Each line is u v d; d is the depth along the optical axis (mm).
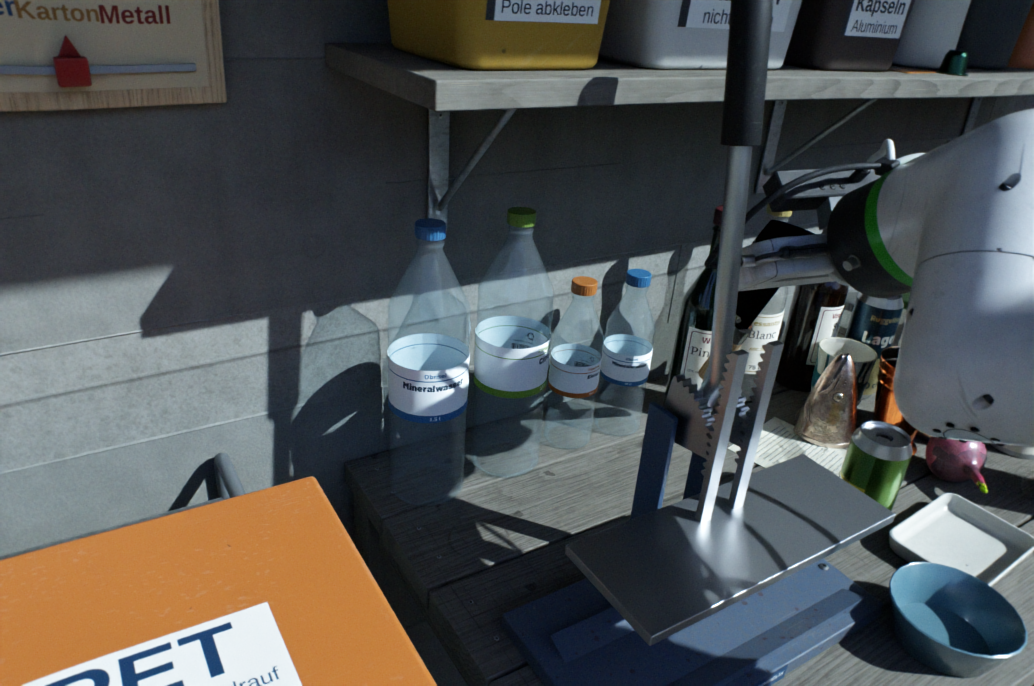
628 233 1010
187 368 767
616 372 962
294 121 719
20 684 502
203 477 829
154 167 671
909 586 750
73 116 620
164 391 765
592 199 952
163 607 569
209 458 823
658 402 1093
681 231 1062
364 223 802
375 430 926
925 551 830
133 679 509
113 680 507
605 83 598
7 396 685
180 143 674
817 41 772
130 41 606
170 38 620
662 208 1023
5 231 629
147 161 666
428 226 728
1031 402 431
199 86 648
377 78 608
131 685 505
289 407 849
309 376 846
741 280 691
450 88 531
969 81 862
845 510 679
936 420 486
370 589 601
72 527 772
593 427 1021
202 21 627
